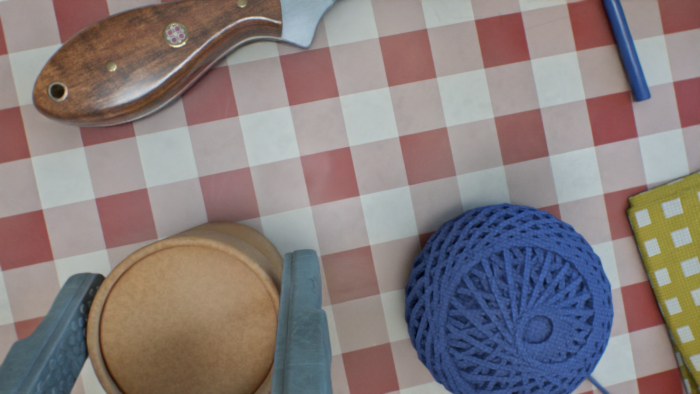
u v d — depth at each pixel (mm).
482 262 222
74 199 269
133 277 187
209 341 190
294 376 144
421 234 285
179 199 274
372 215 283
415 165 284
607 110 293
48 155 268
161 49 246
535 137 290
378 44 281
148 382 188
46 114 246
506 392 223
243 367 191
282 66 277
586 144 292
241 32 253
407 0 282
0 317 267
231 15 248
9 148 266
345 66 280
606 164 294
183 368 189
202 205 275
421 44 283
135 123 271
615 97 293
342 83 280
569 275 221
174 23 246
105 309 186
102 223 271
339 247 282
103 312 186
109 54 244
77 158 269
